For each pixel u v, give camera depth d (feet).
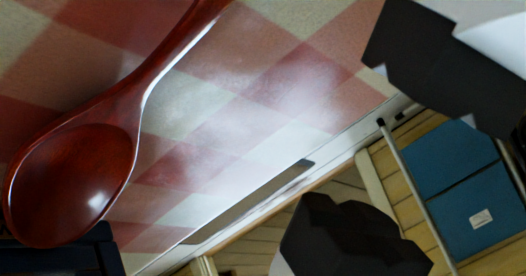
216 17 0.441
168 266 7.703
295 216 0.241
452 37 0.174
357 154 6.578
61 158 0.570
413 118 6.286
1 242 0.612
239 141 0.728
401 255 0.239
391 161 6.425
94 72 0.486
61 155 0.565
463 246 5.845
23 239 0.580
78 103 0.515
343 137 6.062
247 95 0.634
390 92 0.768
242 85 0.612
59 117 0.495
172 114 0.606
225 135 0.699
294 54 0.597
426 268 0.251
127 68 0.502
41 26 0.416
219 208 0.909
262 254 8.990
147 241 0.913
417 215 6.289
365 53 0.209
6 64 0.438
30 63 0.445
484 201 5.674
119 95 0.488
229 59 0.558
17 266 0.612
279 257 0.249
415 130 6.278
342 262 0.214
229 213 6.711
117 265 0.728
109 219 0.778
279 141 0.773
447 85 0.186
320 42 0.596
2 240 0.612
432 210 5.904
